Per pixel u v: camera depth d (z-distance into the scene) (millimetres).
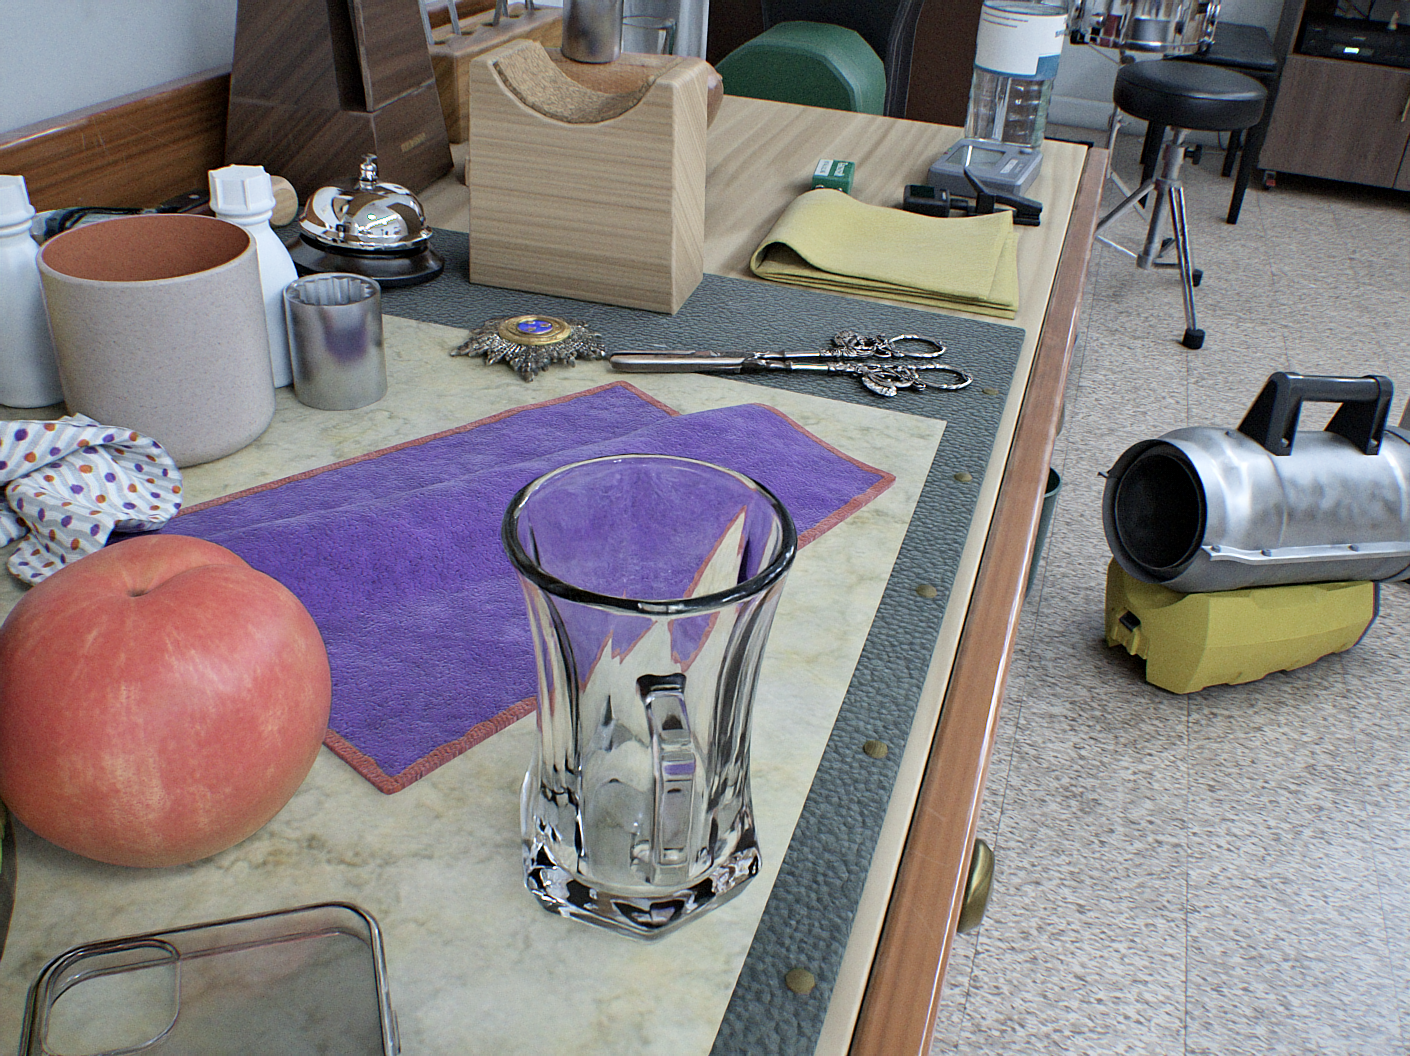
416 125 811
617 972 307
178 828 295
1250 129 3658
